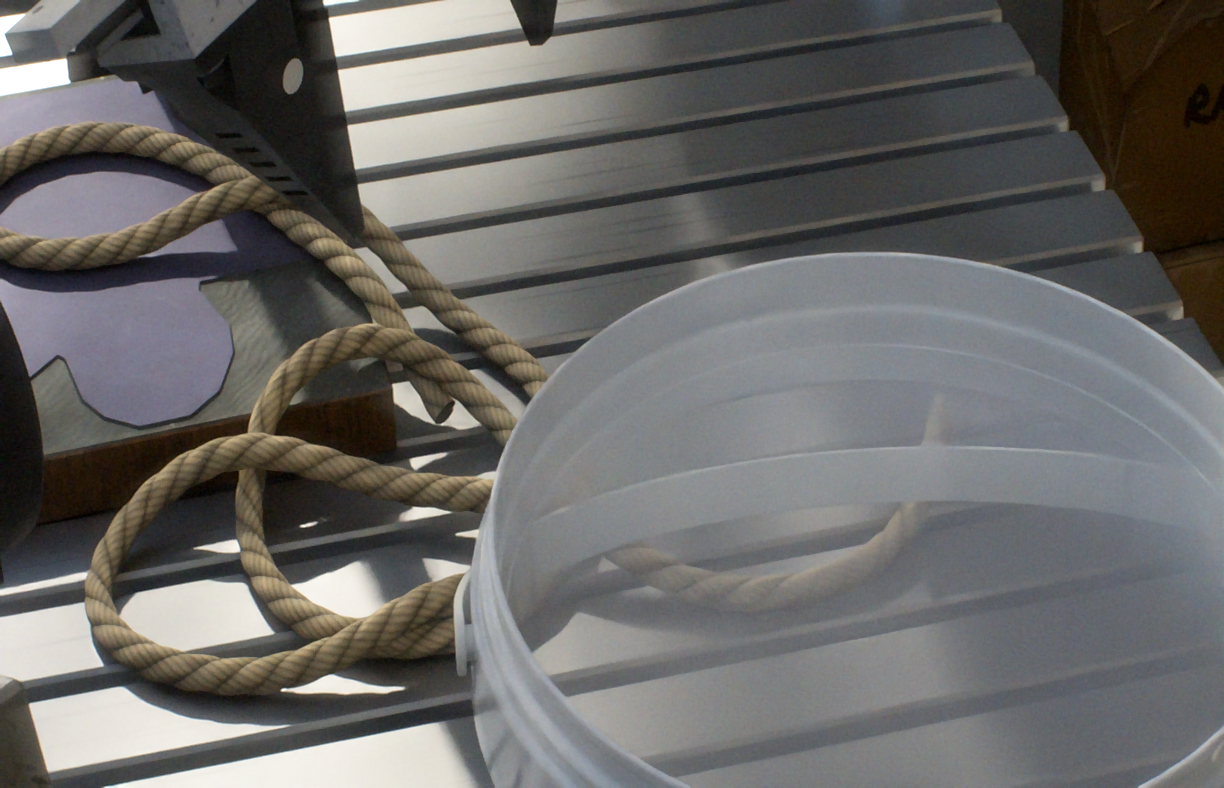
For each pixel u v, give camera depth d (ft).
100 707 3.205
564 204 3.976
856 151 4.057
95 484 3.452
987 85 4.185
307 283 3.682
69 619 3.320
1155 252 7.831
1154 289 3.784
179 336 3.593
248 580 3.368
